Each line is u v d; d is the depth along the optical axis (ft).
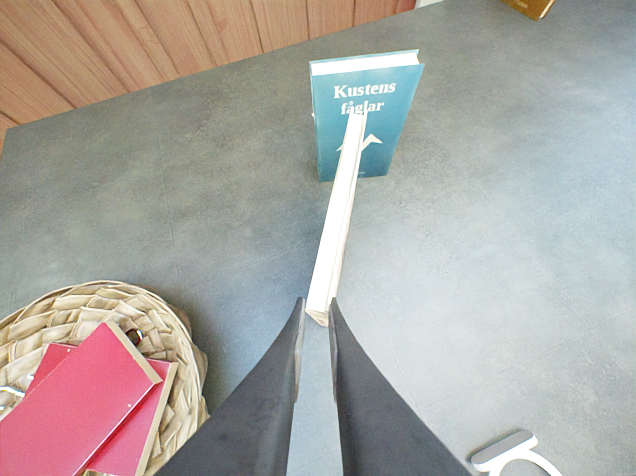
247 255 1.275
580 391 0.964
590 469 0.871
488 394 0.977
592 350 1.018
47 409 0.901
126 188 1.498
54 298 1.035
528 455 0.864
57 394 0.919
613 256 1.168
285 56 1.943
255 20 2.097
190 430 0.823
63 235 1.387
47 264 1.319
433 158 1.460
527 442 0.856
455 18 2.022
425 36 1.946
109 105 1.822
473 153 1.458
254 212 1.378
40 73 1.878
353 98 0.941
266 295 1.186
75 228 1.401
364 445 0.179
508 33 1.903
